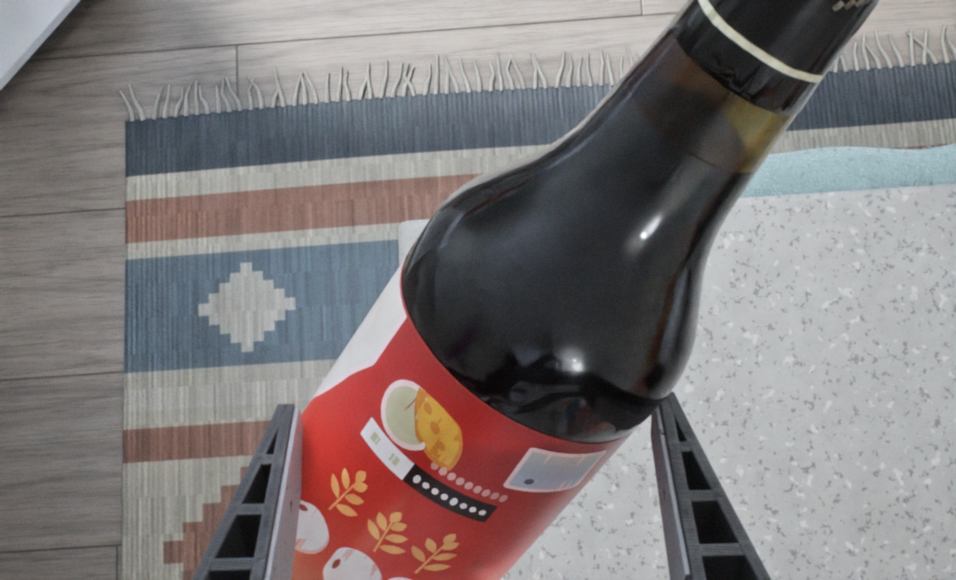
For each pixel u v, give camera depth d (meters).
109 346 1.429
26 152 1.482
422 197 1.443
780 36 0.227
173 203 1.456
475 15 1.490
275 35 1.497
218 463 1.392
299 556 0.300
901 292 0.478
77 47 1.506
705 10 0.234
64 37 1.510
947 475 0.464
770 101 0.234
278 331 1.419
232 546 0.267
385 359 0.274
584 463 0.275
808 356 0.475
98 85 1.495
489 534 0.284
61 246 1.456
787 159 0.630
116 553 1.381
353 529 0.288
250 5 1.507
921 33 1.459
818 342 0.476
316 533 0.295
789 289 0.481
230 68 1.491
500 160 1.447
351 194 1.448
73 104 1.491
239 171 1.460
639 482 0.468
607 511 0.467
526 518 0.284
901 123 1.434
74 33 1.510
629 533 0.465
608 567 0.463
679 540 0.259
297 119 1.470
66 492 1.398
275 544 0.262
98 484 1.398
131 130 1.477
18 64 1.439
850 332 0.476
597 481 0.469
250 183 1.456
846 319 0.477
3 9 1.446
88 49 1.505
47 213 1.465
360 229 1.439
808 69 0.232
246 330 1.421
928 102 1.437
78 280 1.447
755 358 0.476
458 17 1.491
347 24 1.496
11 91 1.499
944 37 1.455
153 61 1.498
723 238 0.486
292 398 1.403
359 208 1.444
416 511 0.279
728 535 0.262
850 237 0.484
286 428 0.291
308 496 0.295
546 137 1.451
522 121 1.456
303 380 1.406
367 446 0.280
